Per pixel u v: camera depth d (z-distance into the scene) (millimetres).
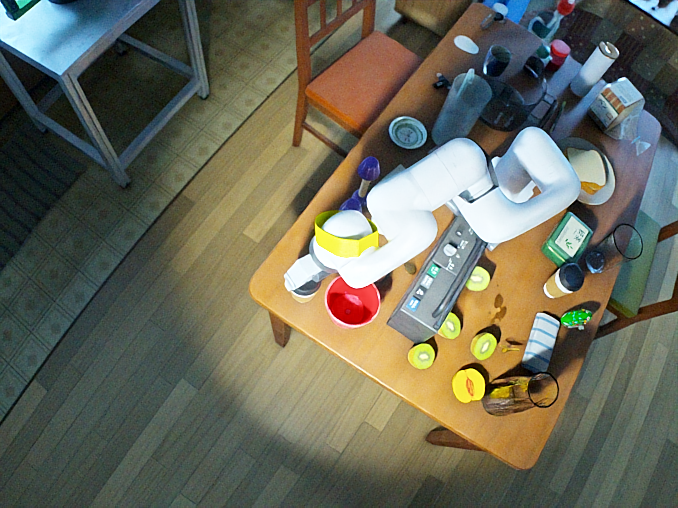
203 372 1621
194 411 1571
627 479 1626
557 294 1051
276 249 1062
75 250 1712
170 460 1502
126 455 1487
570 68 1376
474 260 940
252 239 1808
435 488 1564
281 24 2199
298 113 1734
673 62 2161
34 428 1468
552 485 1599
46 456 1442
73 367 1565
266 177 1902
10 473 1399
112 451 1485
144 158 1875
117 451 1487
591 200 1183
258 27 2179
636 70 2298
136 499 1439
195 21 1587
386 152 1179
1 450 1422
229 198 1854
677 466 1660
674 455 1676
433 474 1581
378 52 1641
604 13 2193
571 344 1060
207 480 1495
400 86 1596
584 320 1037
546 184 878
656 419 1724
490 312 1065
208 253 1769
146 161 1872
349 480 1548
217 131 1952
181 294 1705
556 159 867
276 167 1922
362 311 1027
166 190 1838
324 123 2019
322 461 1562
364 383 1670
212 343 1659
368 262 744
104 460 1470
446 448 1618
